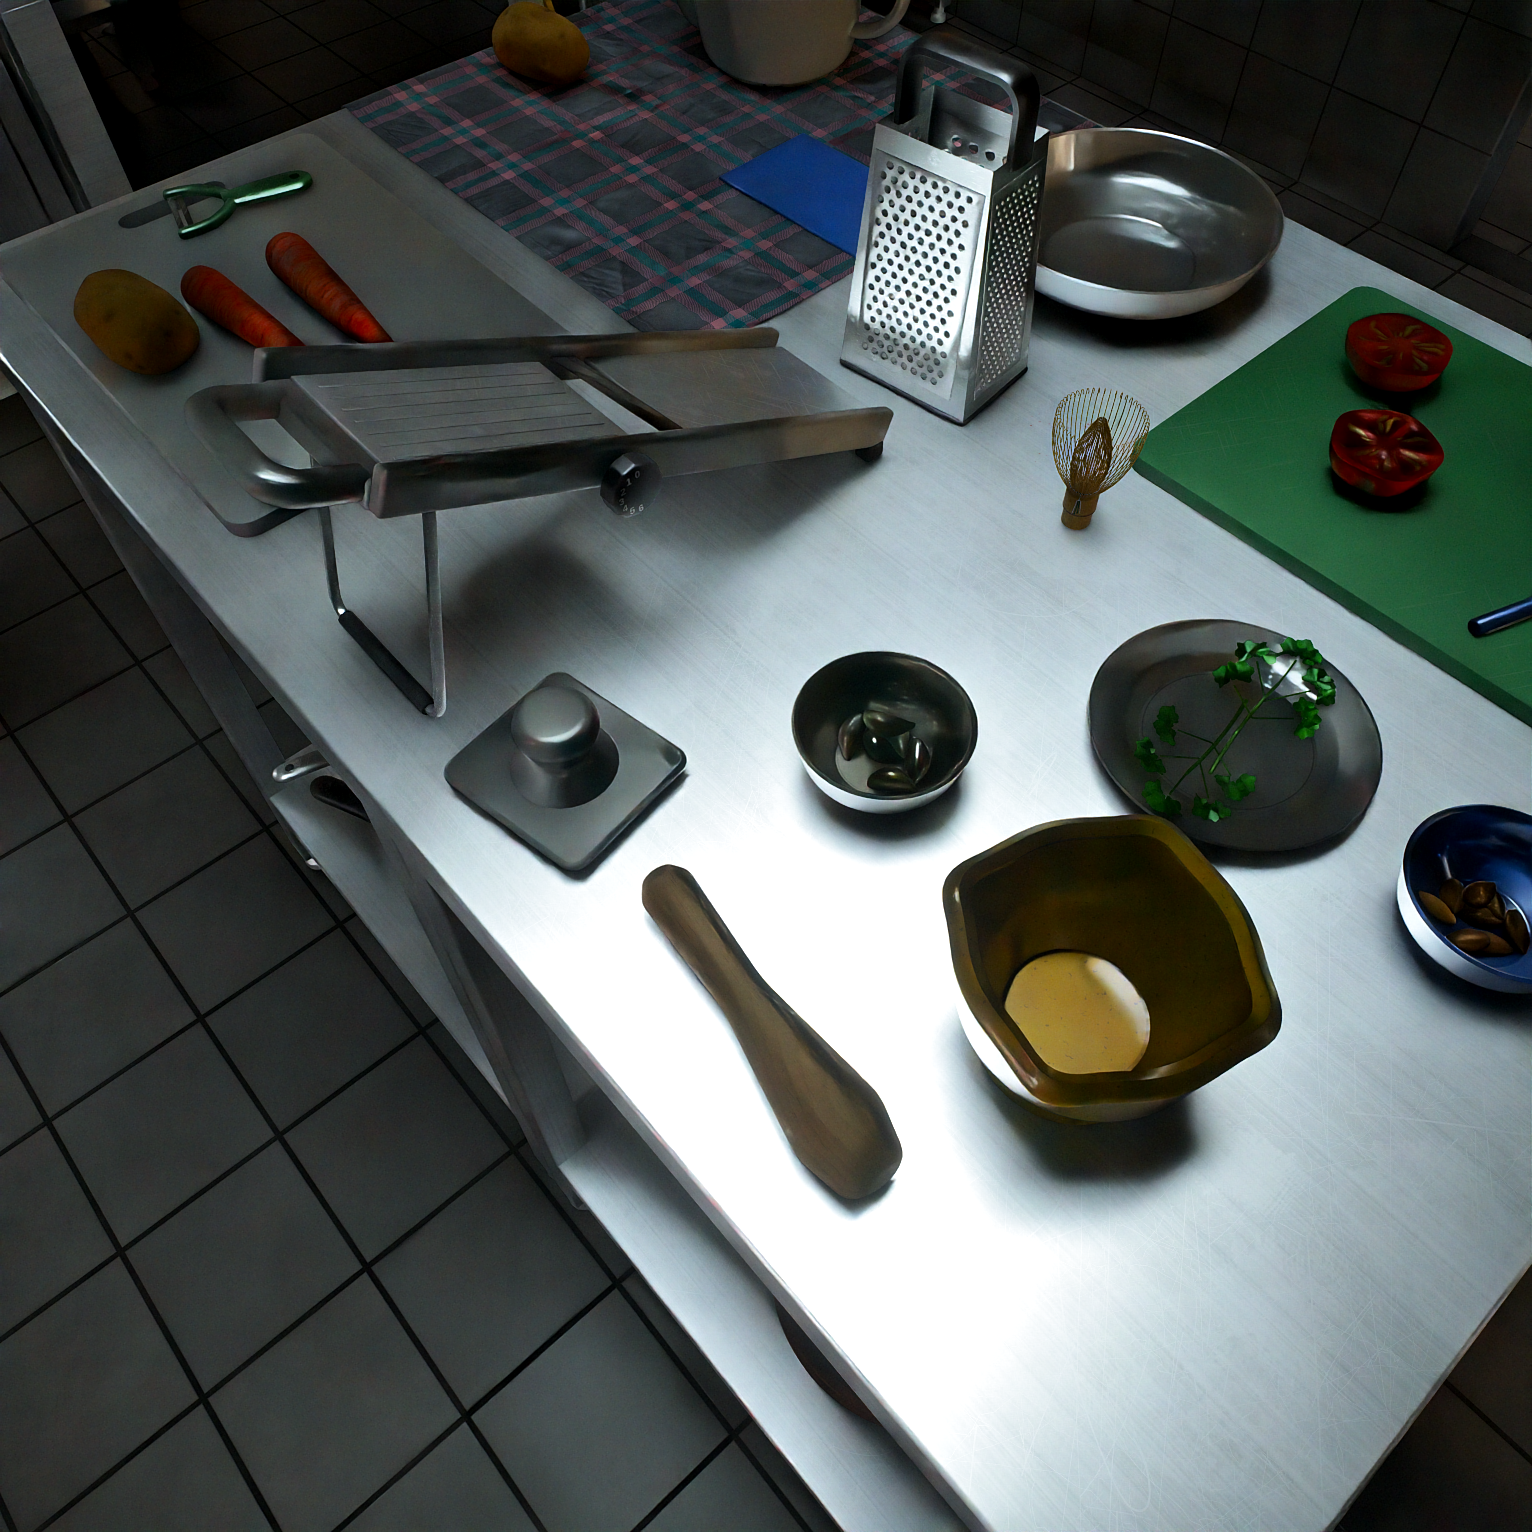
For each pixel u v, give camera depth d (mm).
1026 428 865
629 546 801
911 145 757
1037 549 798
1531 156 2718
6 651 1932
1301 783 686
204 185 1008
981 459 847
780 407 801
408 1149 1484
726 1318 1197
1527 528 788
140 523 817
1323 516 795
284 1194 1454
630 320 936
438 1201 1449
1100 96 2875
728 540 804
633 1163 1283
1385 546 780
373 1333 1368
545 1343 1361
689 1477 1287
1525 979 580
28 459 2185
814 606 771
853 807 660
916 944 638
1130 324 931
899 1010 617
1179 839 558
